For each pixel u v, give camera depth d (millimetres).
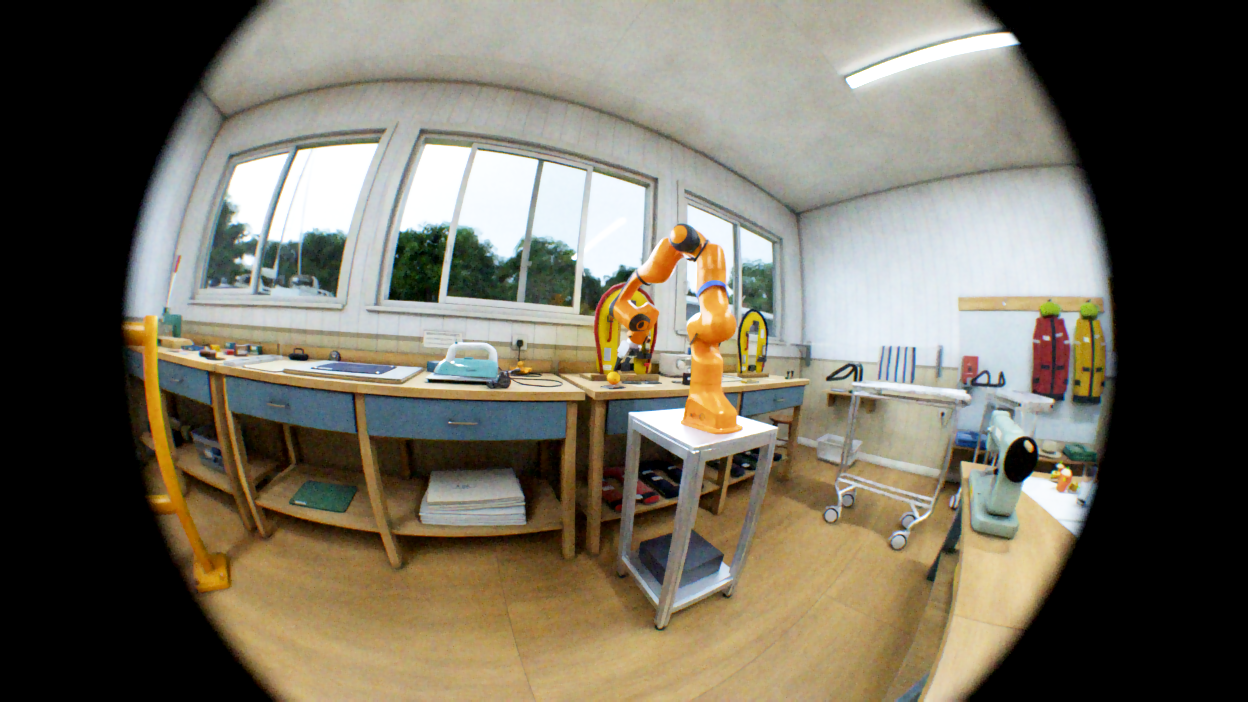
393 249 1280
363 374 786
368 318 1171
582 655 564
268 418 495
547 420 1059
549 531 1336
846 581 731
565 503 1111
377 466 789
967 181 923
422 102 1151
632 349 1267
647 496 1382
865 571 739
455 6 597
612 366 1516
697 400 898
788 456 1979
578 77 1378
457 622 586
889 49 464
